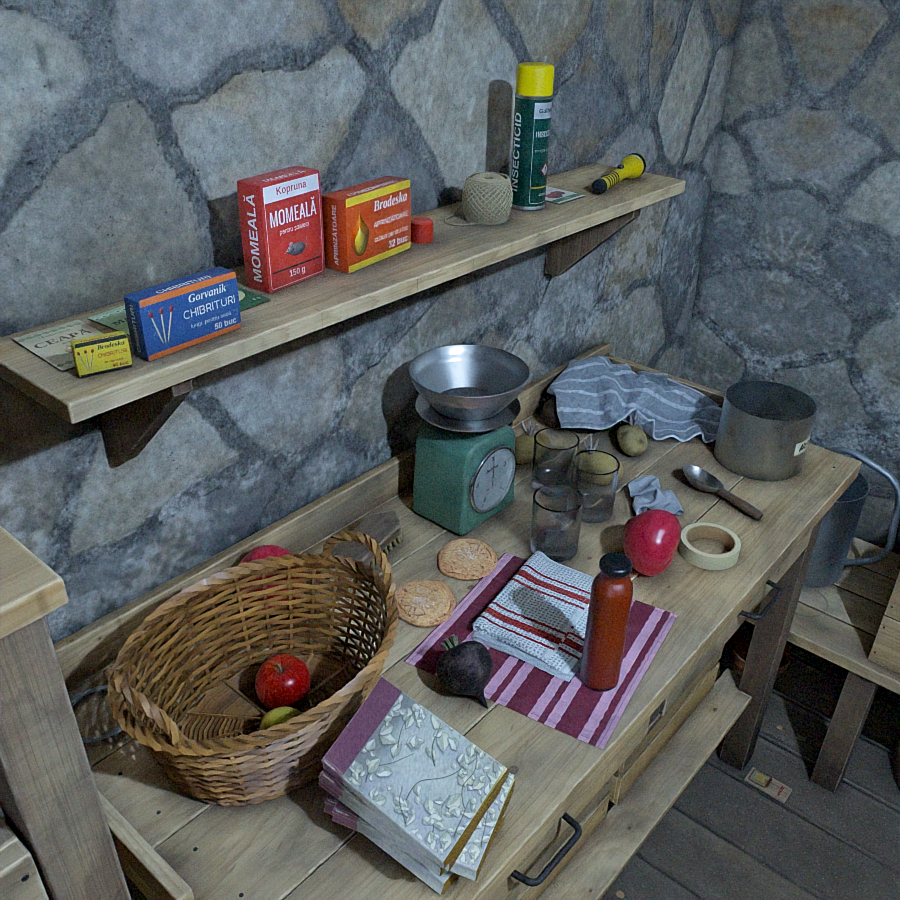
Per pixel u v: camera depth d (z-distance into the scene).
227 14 1.000
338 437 1.416
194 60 0.990
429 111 1.309
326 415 1.374
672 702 1.353
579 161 1.668
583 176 1.595
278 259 1.042
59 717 0.489
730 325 2.259
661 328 2.213
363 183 1.138
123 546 1.160
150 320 0.864
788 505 1.543
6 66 0.841
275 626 1.248
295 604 1.173
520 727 1.099
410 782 0.874
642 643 1.233
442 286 1.485
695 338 2.343
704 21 1.842
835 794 2.027
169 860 0.929
